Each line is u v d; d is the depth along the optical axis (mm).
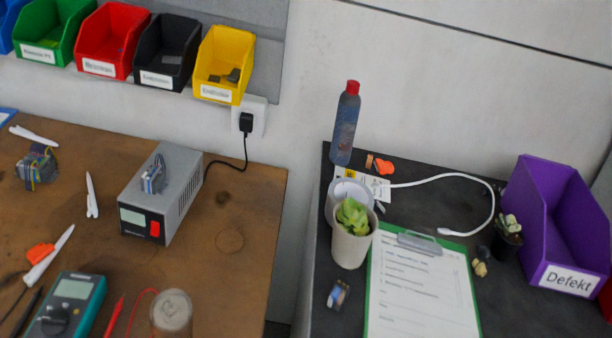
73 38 884
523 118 1089
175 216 882
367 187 906
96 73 867
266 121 1129
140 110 1130
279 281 1417
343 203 794
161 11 978
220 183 1057
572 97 1055
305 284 935
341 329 693
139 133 1164
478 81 1047
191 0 948
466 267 852
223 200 1014
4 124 1054
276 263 1378
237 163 1129
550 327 786
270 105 1106
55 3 957
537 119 1088
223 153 1184
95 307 721
